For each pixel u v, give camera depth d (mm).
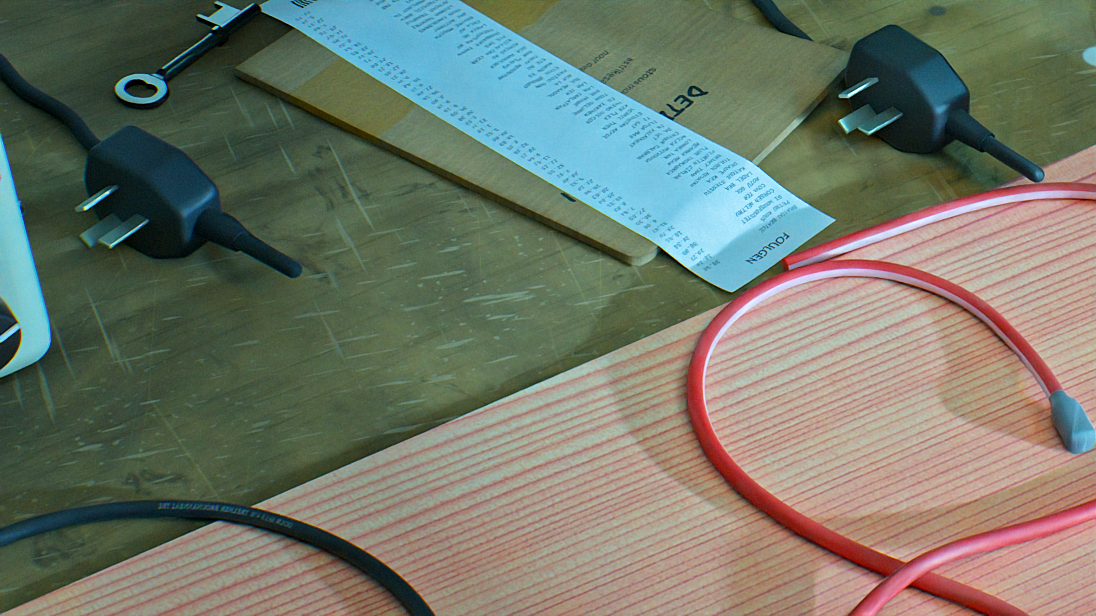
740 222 1181
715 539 1044
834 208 1195
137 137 1143
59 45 1256
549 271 1157
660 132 1221
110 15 1275
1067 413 1088
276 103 1232
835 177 1211
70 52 1253
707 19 1284
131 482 1055
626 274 1157
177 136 1212
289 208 1179
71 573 1020
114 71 1244
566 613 1013
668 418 1092
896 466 1078
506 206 1186
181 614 1005
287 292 1139
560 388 1101
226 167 1197
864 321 1139
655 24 1281
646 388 1104
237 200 1181
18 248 1056
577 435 1082
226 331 1120
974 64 1277
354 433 1080
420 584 1021
